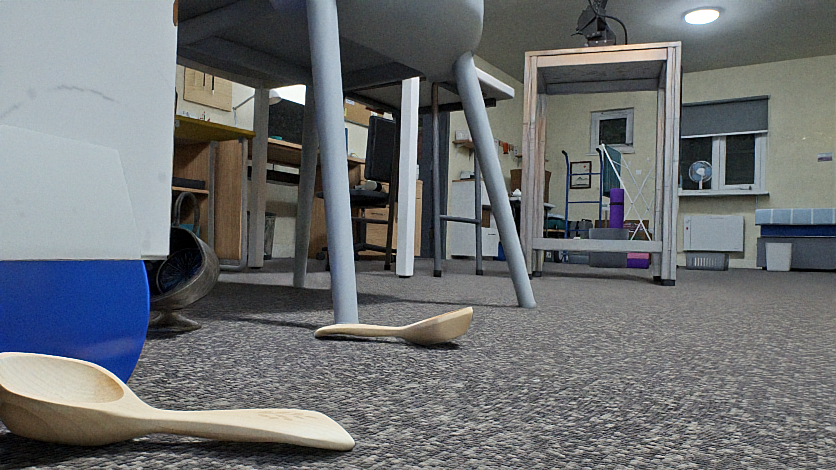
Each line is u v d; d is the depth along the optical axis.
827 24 6.011
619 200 4.643
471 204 6.695
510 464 0.240
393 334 0.545
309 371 0.409
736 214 7.351
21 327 0.289
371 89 2.239
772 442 0.281
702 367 0.471
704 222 7.456
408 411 0.315
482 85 2.139
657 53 1.879
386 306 0.896
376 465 0.235
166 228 0.211
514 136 8.233
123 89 0.190
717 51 6.887
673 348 0.566
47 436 0.233
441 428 0.286
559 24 6.229
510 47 6.970
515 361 0.471
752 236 7.250
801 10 5.697
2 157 0.146
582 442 0.272
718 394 0.378
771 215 6.019
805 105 6.997
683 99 7.727
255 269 2.144
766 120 7.193
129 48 0.192
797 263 5.915
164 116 0.208
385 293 1.163
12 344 0.287
